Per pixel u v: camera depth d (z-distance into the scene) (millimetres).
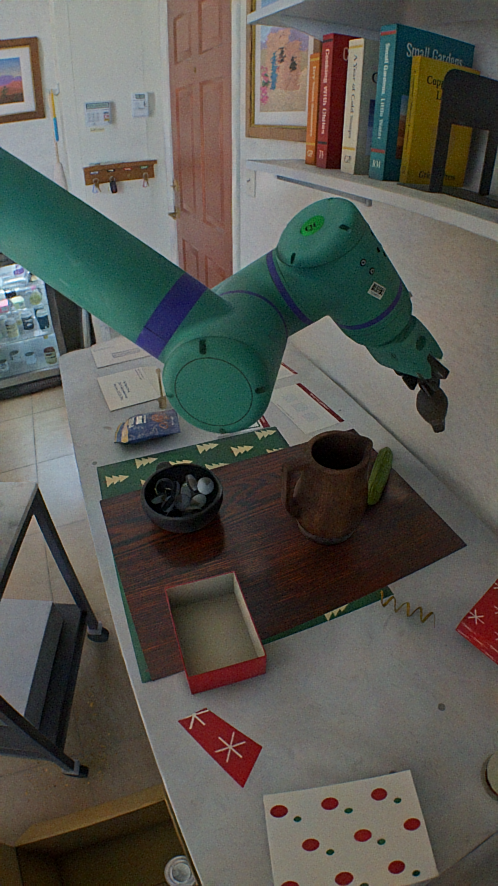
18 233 360
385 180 619
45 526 1022
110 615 1469
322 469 710
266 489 917
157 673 610
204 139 1692
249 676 604
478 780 483
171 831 951
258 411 407
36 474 2015
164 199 2375
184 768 507
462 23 564
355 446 773
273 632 670
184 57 1665
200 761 515
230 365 381
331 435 776
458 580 742
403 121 571
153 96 2017
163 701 579
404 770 503
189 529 780
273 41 1024
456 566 766
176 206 2264
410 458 1001
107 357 1347
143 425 1012
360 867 378
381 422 1130
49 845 780
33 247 367
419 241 838
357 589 732
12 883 617
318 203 468
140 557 776
